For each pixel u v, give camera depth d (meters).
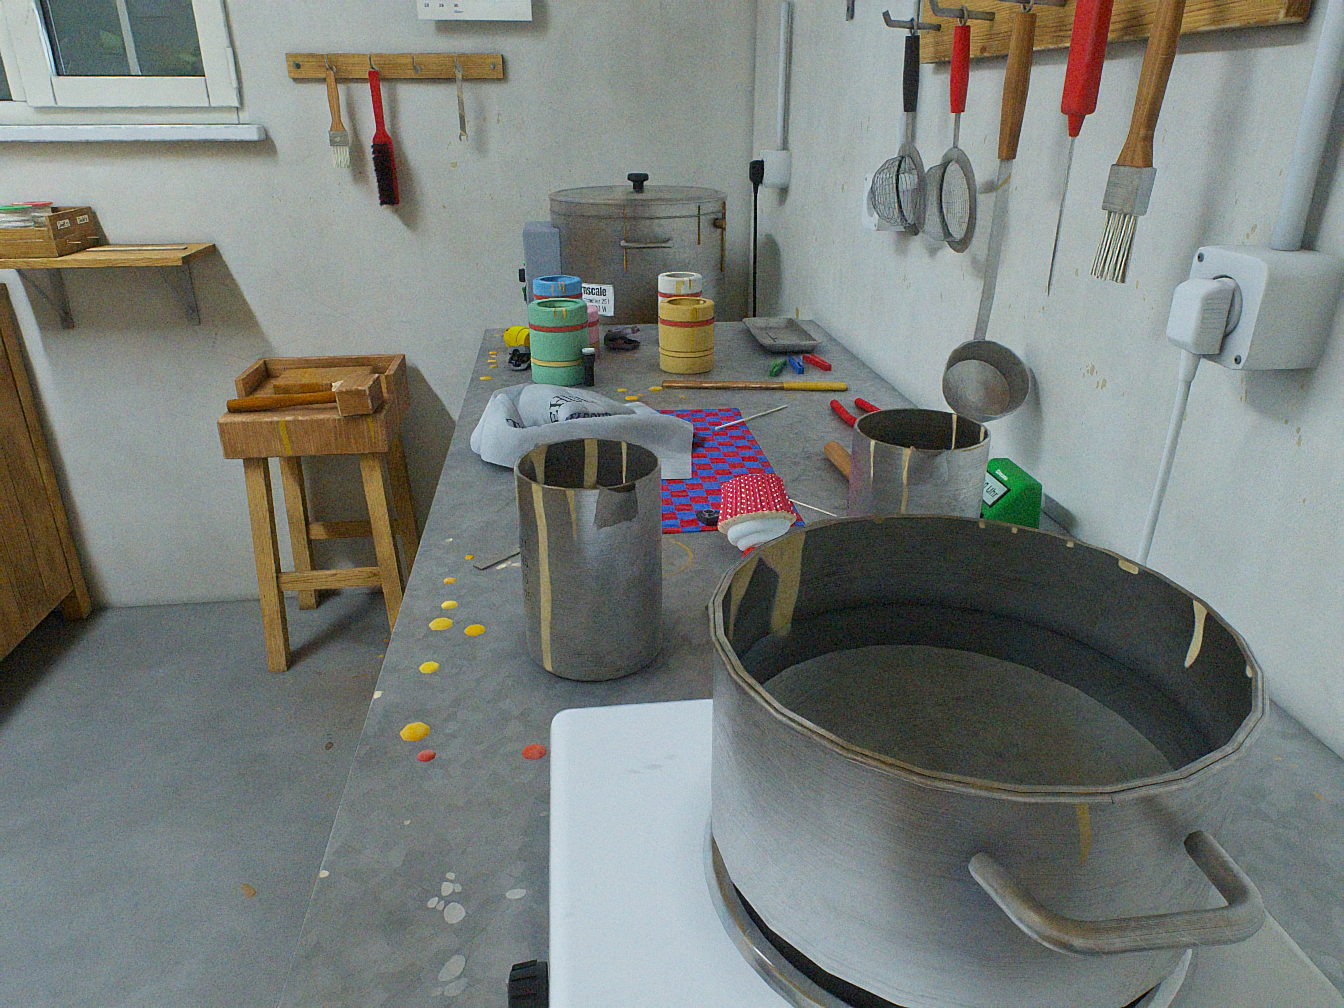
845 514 0.900
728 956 0.360
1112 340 0.783
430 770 0.554
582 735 0.486
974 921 0.292
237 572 2.435
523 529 0.617
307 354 2.242
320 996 0.413
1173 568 0.718
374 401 1.942
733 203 2.226
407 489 2.309
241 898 1.537
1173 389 0.707
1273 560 0.614
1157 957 0.312
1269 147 0.601
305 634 2.305
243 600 2.464
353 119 2.057
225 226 2.110
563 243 1.810
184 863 1.608
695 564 0.802
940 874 0.288
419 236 2.169
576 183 2.166
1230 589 0.656
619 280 1.768
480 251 2.198
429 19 1.966
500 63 2.036
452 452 1.063
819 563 0.447
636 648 0.638
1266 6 0.570
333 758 1.866
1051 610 0.441
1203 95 0.659
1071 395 0.851
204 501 2.351
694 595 0.751
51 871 1.592
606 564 0.603
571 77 2.078
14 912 1.511
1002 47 0.906
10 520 2.090
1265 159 0.605
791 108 1.806
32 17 1.974
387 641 2.274
